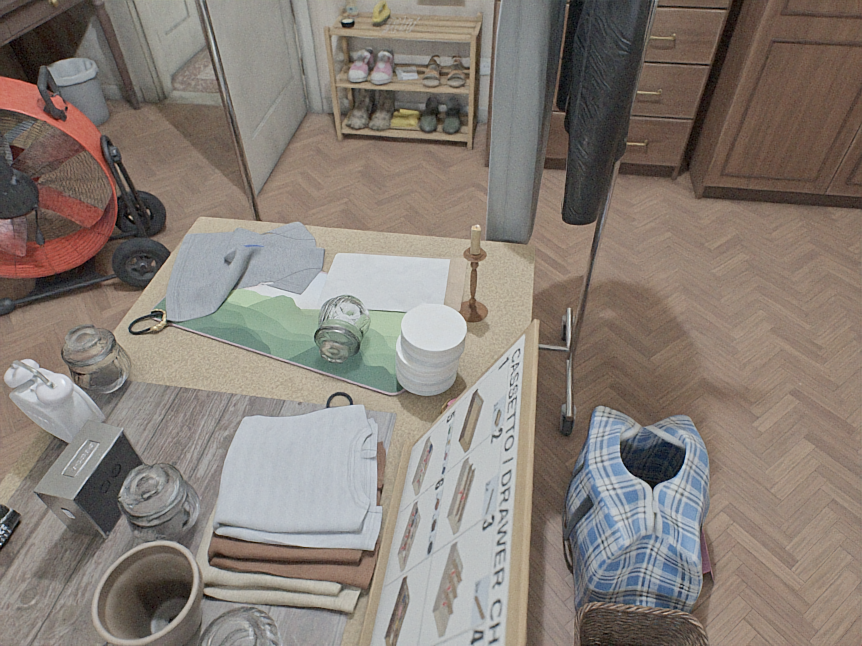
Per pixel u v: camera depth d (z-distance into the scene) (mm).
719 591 1477
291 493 824
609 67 986
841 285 2270
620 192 2742
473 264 1026
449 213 2642
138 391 986
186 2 3806
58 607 743
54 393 818
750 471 1712
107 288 2315
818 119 2346
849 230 2514
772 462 1732
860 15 2077
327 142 3112
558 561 1535
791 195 2629
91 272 2316
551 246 2465
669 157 2710
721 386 1933
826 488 1671
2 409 1906
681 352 2039
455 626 536
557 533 1588
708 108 2650
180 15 3772
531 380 619
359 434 894
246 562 762
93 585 762
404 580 693
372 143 3098
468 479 653
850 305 2192
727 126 2422
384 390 977
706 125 2653
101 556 789
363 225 2587
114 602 676
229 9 2358
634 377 1964
